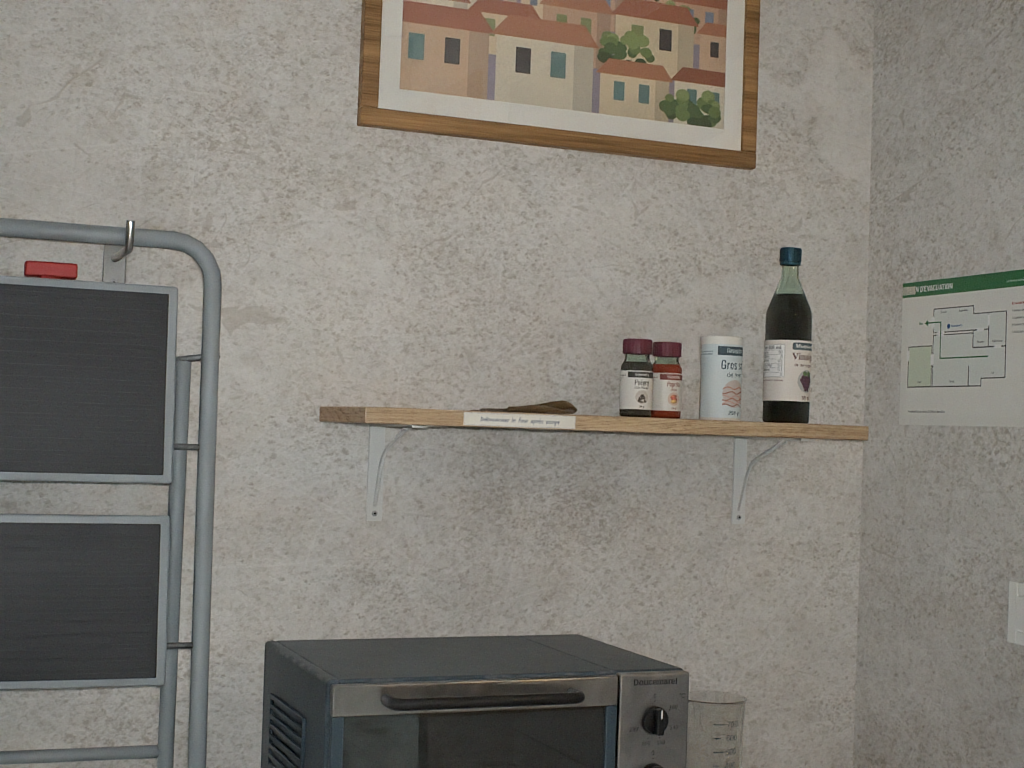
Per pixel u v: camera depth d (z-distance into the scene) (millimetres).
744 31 2229
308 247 1985
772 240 2259
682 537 2195
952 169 2146
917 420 2194
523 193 2104
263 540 1958
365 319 2014
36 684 1711
